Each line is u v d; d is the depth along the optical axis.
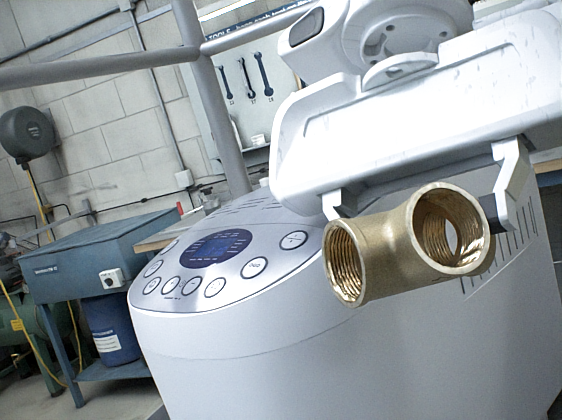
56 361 4.877
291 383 0.424
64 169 4.274
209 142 3.700
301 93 0.433
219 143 0.931
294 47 0.445
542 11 0.358
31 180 4.017
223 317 0.425
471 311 0.519
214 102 0.919
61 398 4.081
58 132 4.203
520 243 0.586
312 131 0.431
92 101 4.008
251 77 3.466
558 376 0.627
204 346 0.439
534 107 0.340
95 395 3.953
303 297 0.418
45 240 4.548
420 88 0.391
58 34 3.937
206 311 0.432
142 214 4.097
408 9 0.401
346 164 0.401
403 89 0.398
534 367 0.589
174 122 3.790
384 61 0.394
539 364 0.597
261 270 0.432
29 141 3.969
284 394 0.427
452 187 0.341
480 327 0.527
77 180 4.253
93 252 3.396
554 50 0.344
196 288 0.460
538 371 0.595
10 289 4.147
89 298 3.770
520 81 0.350
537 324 0.599
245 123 3.563
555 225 3.034
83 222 4.339
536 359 0.593
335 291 0.368
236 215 0.542
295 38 0.446
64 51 3.983
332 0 0.432
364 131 0.402
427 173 0.400
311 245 0.434
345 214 0.417
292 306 0.417
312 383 0.425
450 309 0.500
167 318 0.459
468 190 0.531
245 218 0.522
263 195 0.567
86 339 4.662
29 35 4.072
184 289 0.470
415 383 0.470
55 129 4.190
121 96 3.901
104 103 3.972
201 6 3.496
